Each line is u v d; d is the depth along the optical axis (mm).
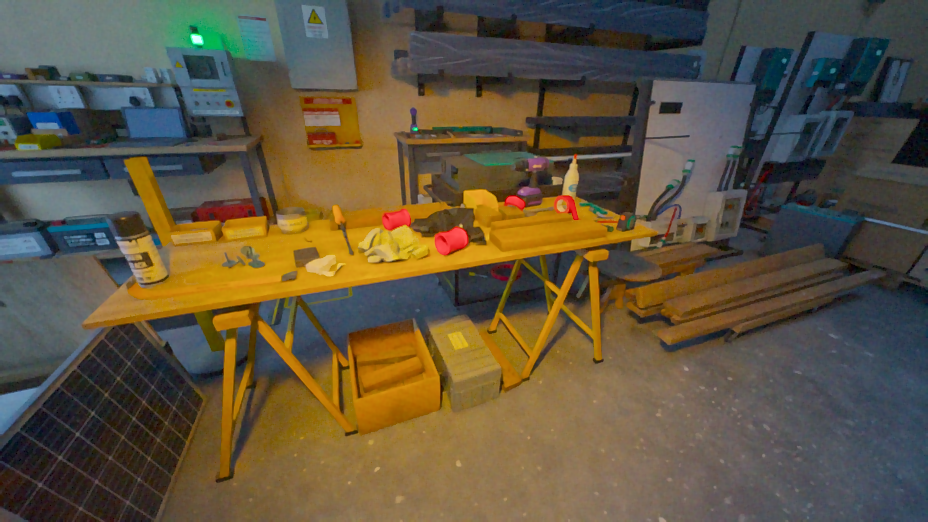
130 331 1155
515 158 1819
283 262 1018
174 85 2322
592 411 1427
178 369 1324
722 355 1756
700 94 2354
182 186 2763
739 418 1410
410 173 2813
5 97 2024
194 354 1632
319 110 2855
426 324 1670
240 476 1158
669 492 1139
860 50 2774
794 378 1620
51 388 854
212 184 2833
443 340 1533
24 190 2430
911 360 1750
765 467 1223
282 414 1383
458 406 1392
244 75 2592
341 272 968
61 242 2244
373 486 1137
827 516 1082
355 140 3037
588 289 2333
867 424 1396
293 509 1070
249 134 2661
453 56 2476
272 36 2550
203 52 2232
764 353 1776
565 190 1664
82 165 1993
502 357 1658
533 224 1296
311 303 2111
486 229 1302
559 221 1340
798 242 2642
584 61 2869
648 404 1465
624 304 2172
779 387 1567
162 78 2279
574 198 1681
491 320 1989
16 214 2472
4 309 1066
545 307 2123
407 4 2227
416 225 1239
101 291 1138
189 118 2448
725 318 1722
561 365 1667
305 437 1294
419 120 3213
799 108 2953
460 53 2484
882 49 2814
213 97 2366
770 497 1131
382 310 2059
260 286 891
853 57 2814
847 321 2052
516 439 1303
